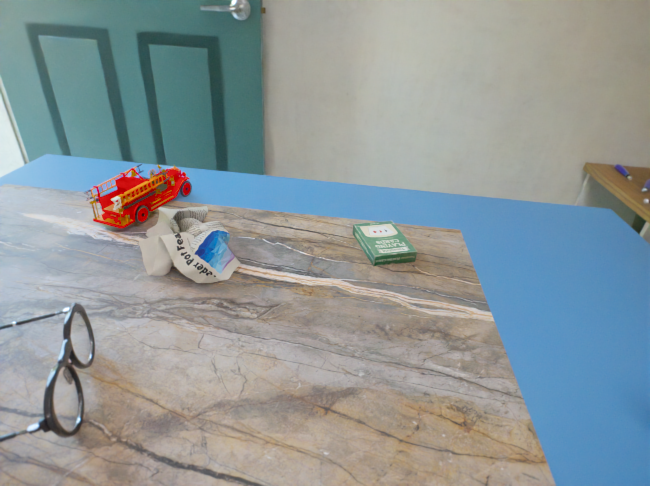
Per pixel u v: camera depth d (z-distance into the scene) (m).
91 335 0.409
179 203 0.685
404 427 0.359
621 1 1.481
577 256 0.629
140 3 1.367
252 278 0.525
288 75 1.696
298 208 0.703
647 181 1.551
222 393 0.376
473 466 0.333
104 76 1.490
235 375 0.394
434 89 1.684
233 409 0.363
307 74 1.689
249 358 0.413
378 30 1.586
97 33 1.417
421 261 0.585
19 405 0.352
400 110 1.738
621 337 0.480
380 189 0.794
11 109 1.625
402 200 0.758
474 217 0.719
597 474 0.337
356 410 0.370
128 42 1.431
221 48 1.430
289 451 0.333
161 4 1.366
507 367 0.426
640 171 1.716
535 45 1.574
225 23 1.389
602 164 1.760
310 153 1.866
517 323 0.489
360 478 0.319
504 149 1.792
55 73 1.490
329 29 1.597
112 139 1.614
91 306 0.462
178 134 1.593
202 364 0.403
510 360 0.437
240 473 0.316
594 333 0.483
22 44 1.448
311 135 1.822
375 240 0.590
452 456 0.339
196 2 1.359
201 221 0.582
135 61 1.463
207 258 0.501
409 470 0.327
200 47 1.428
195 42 1.421
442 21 1.555
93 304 0.465
